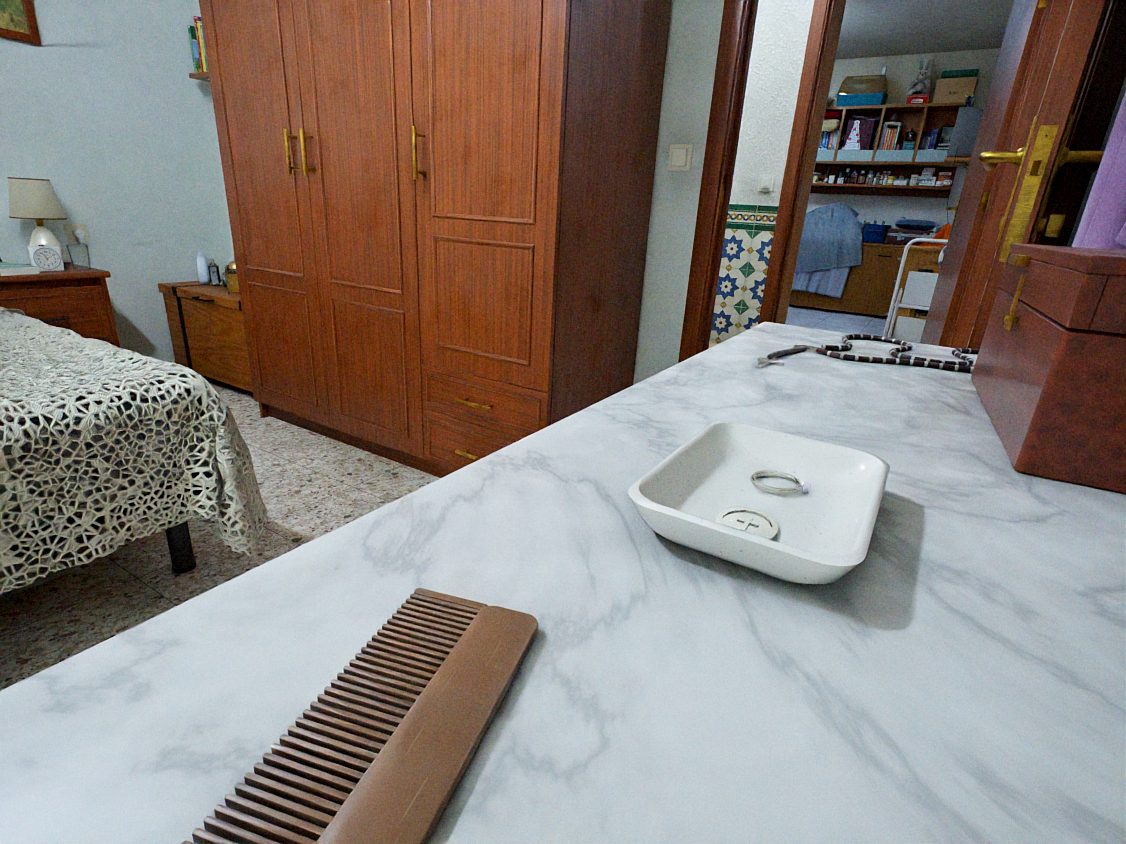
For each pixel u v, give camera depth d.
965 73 5.699
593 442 0.304
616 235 1.826
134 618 1.355
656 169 1.955
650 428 0.329
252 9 1.910
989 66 5.714
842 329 5.553
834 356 0.524
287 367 2.348
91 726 0.130
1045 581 0.206
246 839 0.107
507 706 0.142
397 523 0.218
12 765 0.121
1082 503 0.268
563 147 1.491
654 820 0.117
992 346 0.422
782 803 0.122
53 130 2.494
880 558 0.214
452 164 1.661
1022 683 0.159
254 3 1.898
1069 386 0.277
